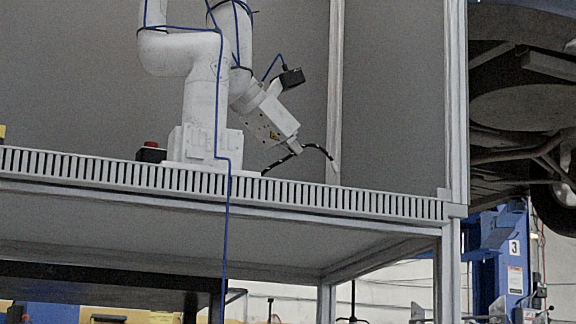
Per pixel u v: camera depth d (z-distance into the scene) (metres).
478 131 4.972
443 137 1.922
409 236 1.781
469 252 6.867
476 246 7.061
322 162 2.476
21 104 2.271
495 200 5.931
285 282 2.336
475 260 7.095
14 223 1.973
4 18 2.312
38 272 2.304
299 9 2.570
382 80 2.263
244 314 11.780
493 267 7.207
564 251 13.494
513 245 6.963
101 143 2.307
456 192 1.791
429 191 1.951
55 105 2.296
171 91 2.397
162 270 2.227
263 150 2.433
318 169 2.467
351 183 2.371
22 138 2.252
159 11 1.834
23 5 2.335
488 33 3.887
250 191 1.633
